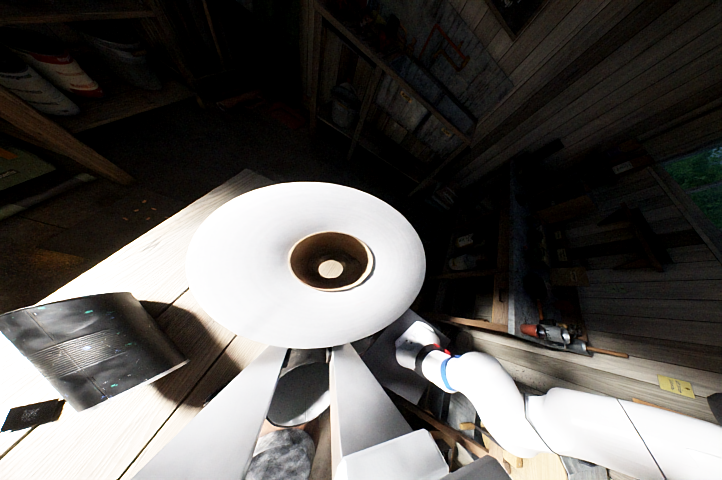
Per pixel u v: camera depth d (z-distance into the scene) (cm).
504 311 94.3
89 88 82.3
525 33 104.2
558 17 96.7
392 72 101.3
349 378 7.0
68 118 79.4
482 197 195.9
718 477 17.9
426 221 161.9
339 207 9.5
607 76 111.7
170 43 88.5
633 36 96.5
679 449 19.9
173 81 105.3
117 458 25.5
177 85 105.7
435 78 131.0
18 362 24.1
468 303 159.7
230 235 7.5
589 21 95.6
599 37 99.3
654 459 21.8
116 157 92.0
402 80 103.6
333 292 8.8
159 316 31.7
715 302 75.8
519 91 128.3
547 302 108.8
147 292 31.7
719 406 18.0
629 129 132.8
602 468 66.7
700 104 113.0
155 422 28.0
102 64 91.2
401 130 176.2
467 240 169.6
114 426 26.2
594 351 95.4
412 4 102.9
